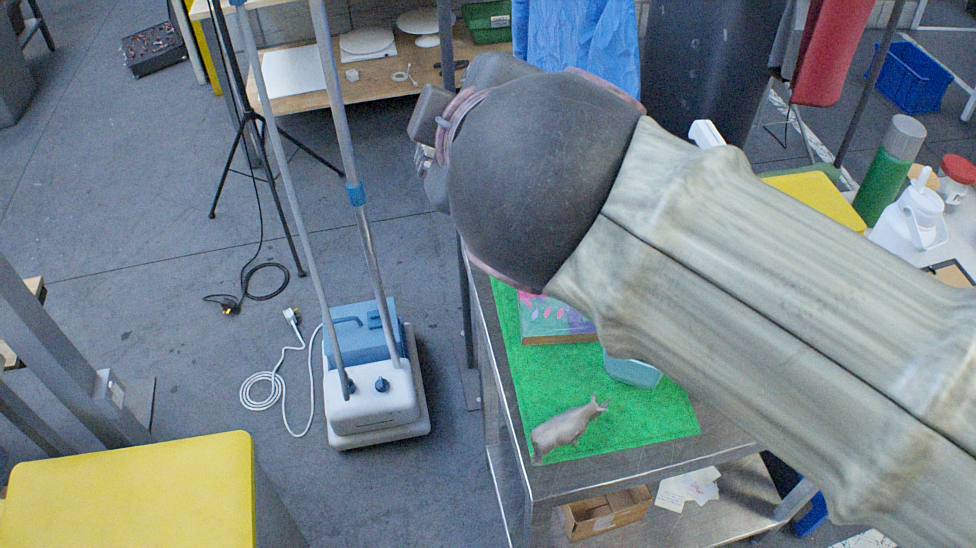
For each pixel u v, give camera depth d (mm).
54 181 2682
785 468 1739
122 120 2997
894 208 858
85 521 921
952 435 126
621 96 212
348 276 2252
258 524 981
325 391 1716
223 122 2931
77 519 922
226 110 3002
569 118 198
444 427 1854
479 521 1662
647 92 1535
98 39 3701
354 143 2781
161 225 2450
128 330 2091
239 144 2803
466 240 227
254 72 962
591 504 1484
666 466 820
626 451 836
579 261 198
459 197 216
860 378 141
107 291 2214
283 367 1994
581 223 200
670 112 1433
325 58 1028
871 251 157
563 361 931
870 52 3452
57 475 973
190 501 957
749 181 180
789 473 1727
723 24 1114
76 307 2161
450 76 1201
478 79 318
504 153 201
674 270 171
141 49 3329
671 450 836
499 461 1569
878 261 153
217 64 2272
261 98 991
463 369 1982
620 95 212
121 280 2250
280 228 2423
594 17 988
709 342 166
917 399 129
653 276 174
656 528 1443
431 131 333
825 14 1244
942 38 3694
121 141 2869
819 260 155
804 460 157
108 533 910
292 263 2298
